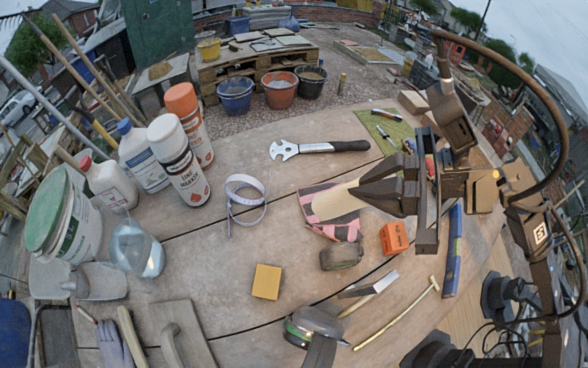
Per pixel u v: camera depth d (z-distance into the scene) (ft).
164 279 1.045
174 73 4.902
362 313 1.032
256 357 0.841
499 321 0.990
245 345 0.883
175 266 1.111
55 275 1.321
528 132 10.205
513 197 0.307
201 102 5.728
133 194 1.248
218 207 1.382
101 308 0.753
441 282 1.109
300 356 0.865
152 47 7.038
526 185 0.313
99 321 0.645
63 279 1.446
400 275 1.168
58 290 1.036
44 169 0.856
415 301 1.034
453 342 1.073
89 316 0.646
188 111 1.087
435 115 0.362
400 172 1.636
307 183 1.535
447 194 0.560
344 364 0.825
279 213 1.392
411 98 2.132
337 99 6.504
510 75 14.419
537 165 6.897
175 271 1.092
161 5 5.369
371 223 1.383
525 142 8.291
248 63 6.400
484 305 1.218
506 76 15.182
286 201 1.445
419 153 0.668
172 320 0.854
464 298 1.355
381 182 0.677
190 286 1.054
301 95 6.293
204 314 0.965
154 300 0.942
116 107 3.235
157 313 0.854
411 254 1.252
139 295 0.930
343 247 1.053
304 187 1.506
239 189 1.473
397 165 0.654
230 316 0.984
